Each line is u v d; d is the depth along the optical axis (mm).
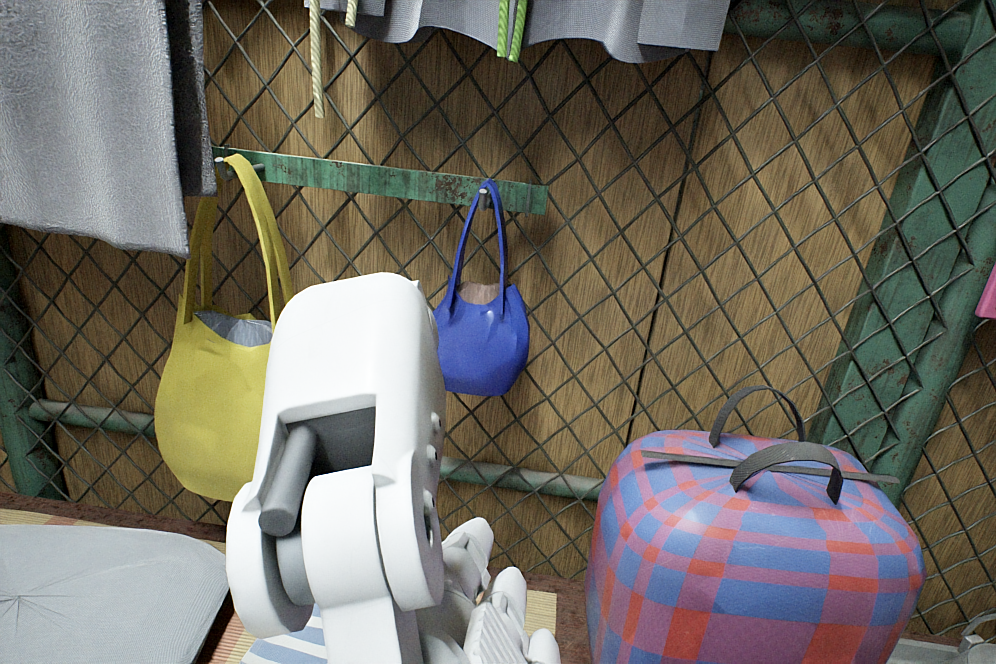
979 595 928
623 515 614
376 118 749
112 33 541
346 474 63
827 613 576
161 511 1033
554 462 915
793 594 569
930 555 909
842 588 569
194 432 751
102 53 545
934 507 825
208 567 753
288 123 762
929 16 617
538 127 689
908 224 689
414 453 64
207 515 1026
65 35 556
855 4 610
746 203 743
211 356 726
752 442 673
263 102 756
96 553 741
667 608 583
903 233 690
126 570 716
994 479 798
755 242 760
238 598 57
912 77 673
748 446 664
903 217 684
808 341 802
